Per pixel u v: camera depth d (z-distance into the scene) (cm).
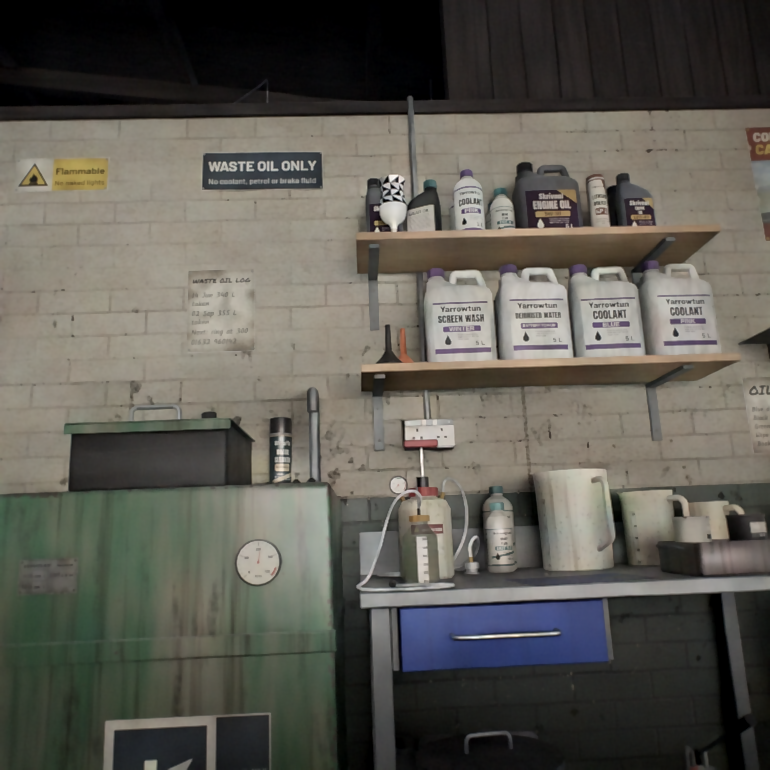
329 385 206.0
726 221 222.0
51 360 205.0
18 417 201.0
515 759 140.0
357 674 188.7
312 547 129.7
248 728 122.4
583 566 171.8
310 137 223.8
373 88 349.6
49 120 222.0
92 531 129.0
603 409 207.1
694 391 209.3
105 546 128.5
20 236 213.2
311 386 205.8
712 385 209.8
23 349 205.5
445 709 187.4
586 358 181.0
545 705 188.5
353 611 192.2
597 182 205.8
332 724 123.2
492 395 207.0
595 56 241.7
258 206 217.9
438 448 200.2
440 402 206.0
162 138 222.0
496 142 225.5
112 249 213.2
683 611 195.1
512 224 198.8
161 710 122.7
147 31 338.6
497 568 176.2
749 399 208.9
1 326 206.8
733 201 223.6
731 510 201.7
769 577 136.1
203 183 218.6
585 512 174.4
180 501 130.7
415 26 319.6
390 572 184.3
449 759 141.8
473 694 188.5
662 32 244.7
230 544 129.3
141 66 365.8
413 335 210.3
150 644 124.5
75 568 127.4
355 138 224.2
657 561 178.2
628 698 189.5
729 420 207.6
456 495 200.1
